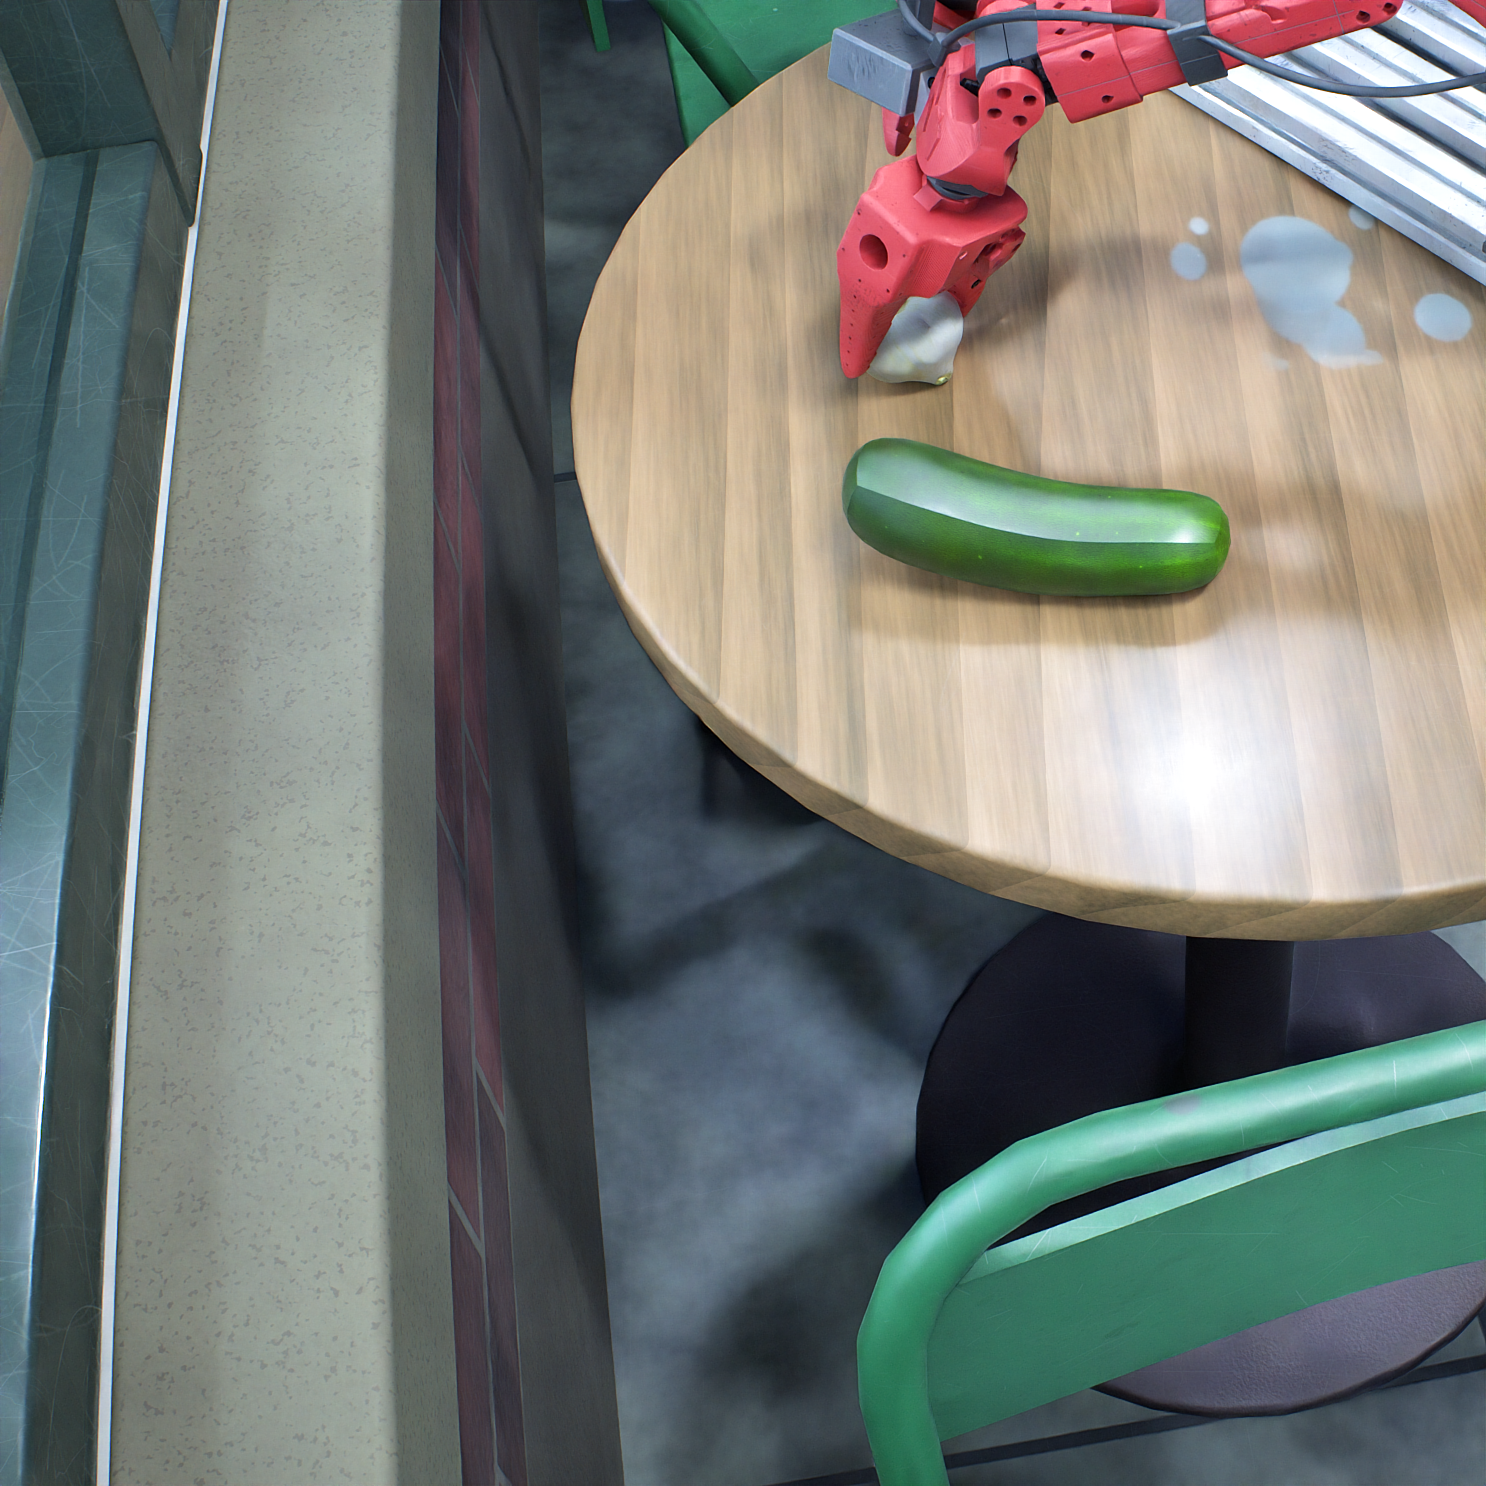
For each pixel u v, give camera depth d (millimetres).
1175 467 981
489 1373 1090
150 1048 764
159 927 794
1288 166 1102
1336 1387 1476
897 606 932
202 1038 767
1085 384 1010
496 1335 1124
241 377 962
